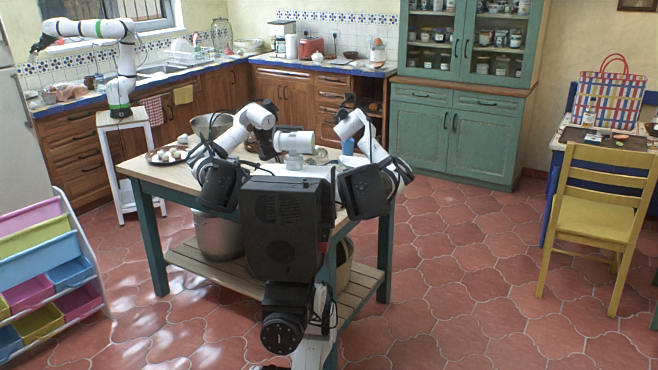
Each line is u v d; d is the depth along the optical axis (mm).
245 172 1370
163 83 3979
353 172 1342
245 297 2781
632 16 3409
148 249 2663
